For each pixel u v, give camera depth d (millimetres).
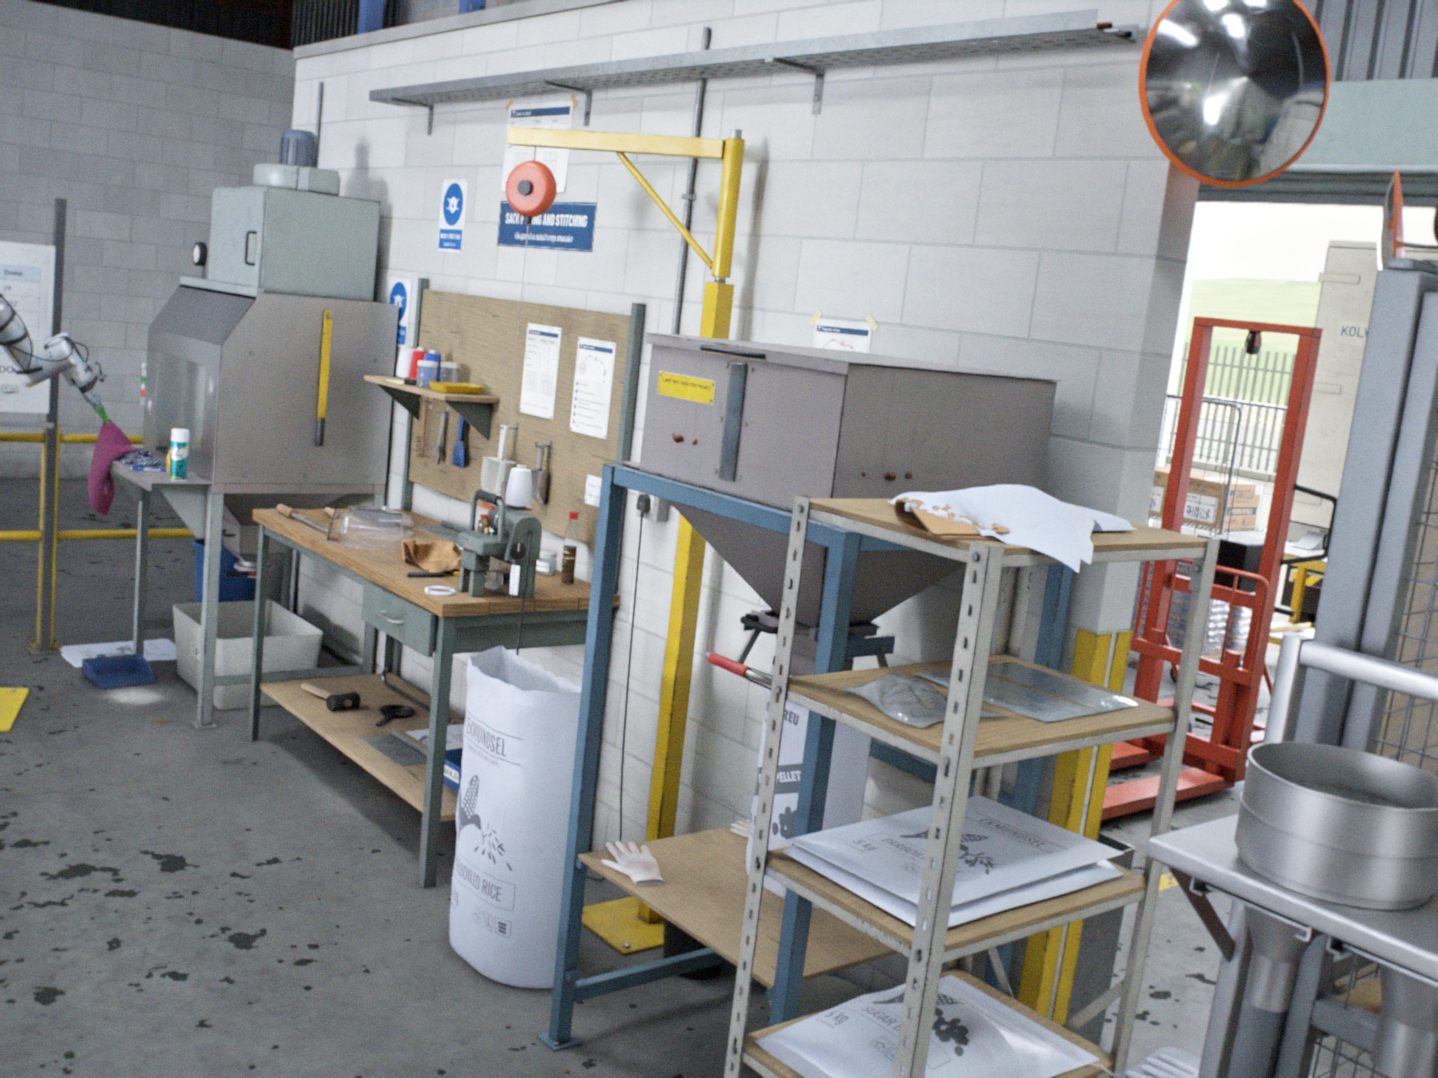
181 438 5108
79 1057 3071
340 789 4870
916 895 2253
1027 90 3113
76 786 4607
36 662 5884
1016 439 2946
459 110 5136
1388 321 1457
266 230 5261
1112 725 2355
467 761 3694
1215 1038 1527
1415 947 1179
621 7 4325
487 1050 3315
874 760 3527
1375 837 1239
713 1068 3351
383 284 5646
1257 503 7939
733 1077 2524
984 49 3104
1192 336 5992
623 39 4319
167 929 3713
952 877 2146
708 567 4035
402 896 4090
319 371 5347
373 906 4002
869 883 2326
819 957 2893
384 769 4491
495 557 4270
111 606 6930
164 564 7976
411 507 5482
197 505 5202
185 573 7816
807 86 3674
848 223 3565
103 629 6505
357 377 5449
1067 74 3027
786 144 3742
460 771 4330
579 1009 3559
